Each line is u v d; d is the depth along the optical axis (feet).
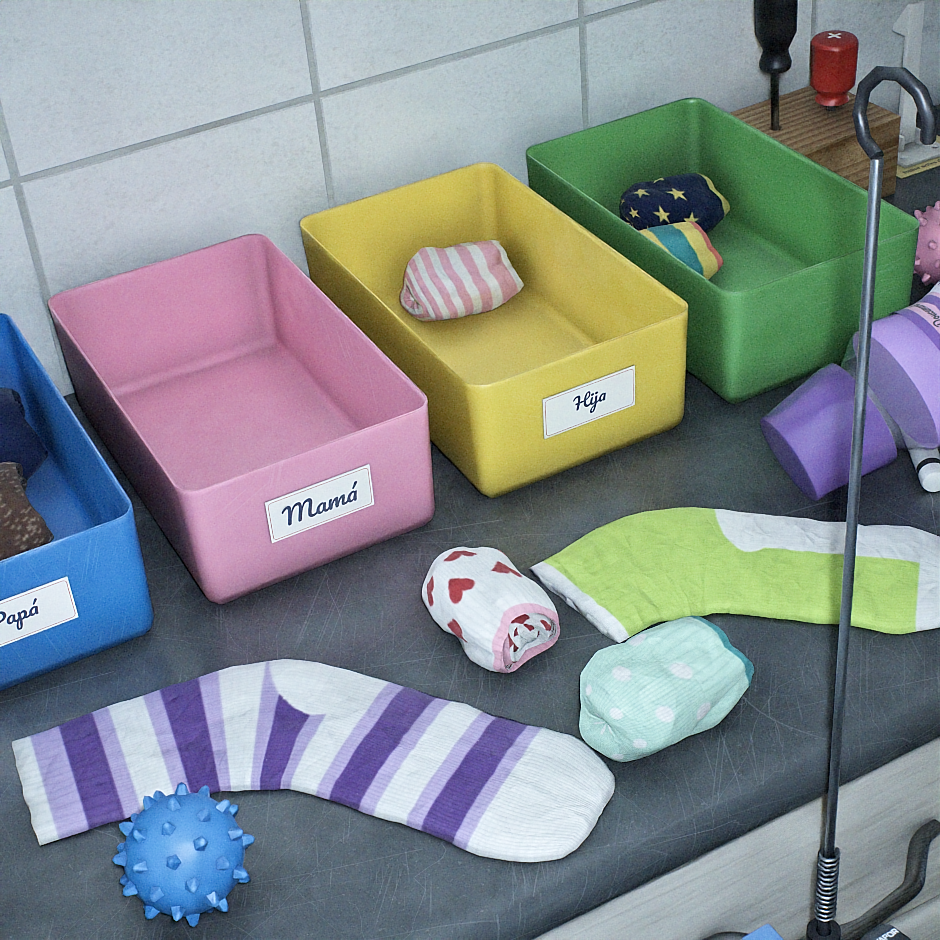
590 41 3.871
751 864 2.810
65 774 2.688
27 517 3.088
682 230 3.733
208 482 3.333
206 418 3.521
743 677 2.686
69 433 3.158
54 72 3.304
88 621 2.892
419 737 2.691
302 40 3.525
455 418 3.185
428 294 3.671
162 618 3.026
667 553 3.017
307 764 2.666
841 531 3.026
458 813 2.561
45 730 2.814
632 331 3.160
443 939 2.410
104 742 2.739
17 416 3.318
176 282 3.572
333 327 3.364
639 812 2.563
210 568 2.967
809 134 3.950
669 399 3.302
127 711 2.797
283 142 3.621
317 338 3.478
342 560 3.120
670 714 2.559
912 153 4.247
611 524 3.112
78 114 3.370
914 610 2.847
